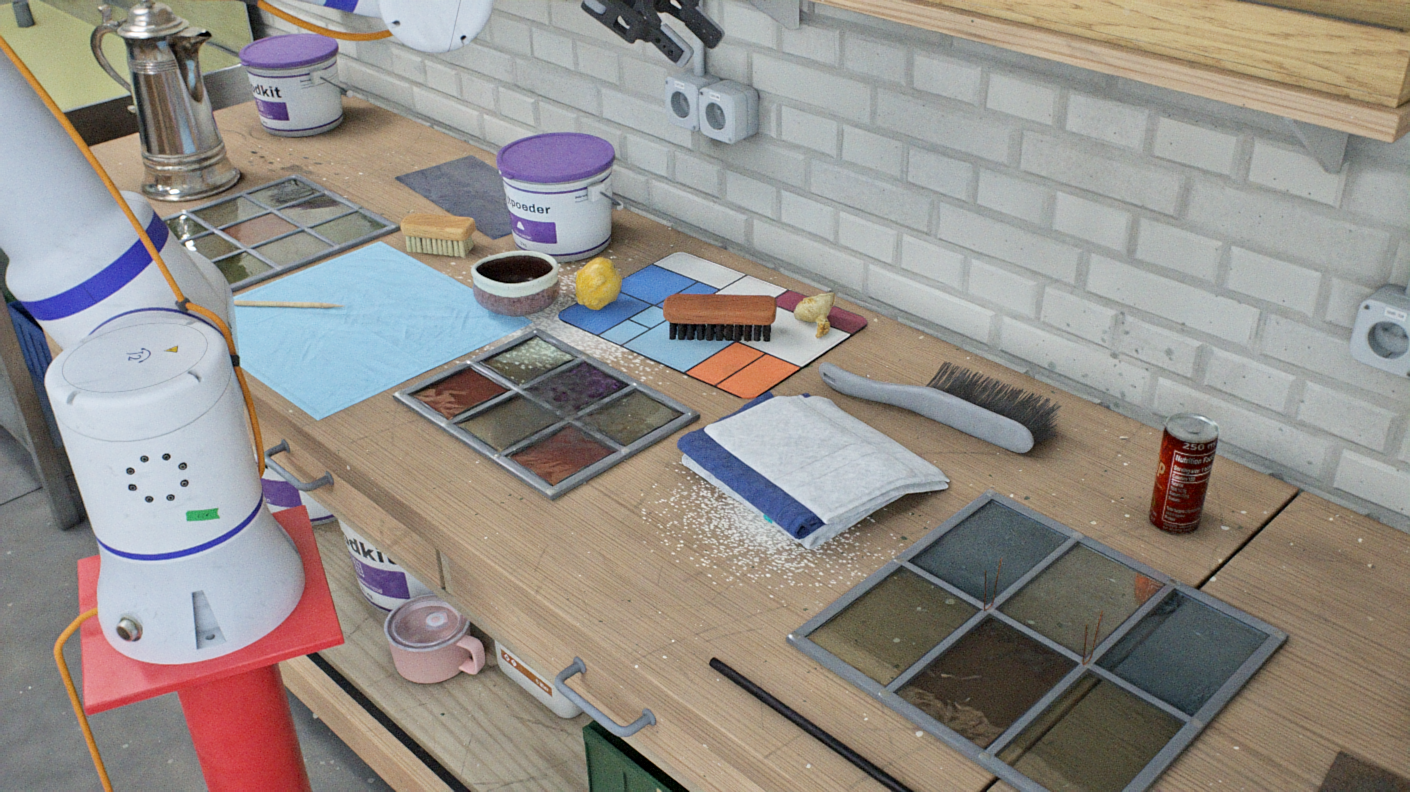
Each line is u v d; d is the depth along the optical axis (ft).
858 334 5.917
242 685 4.581
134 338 4.140
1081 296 5.349
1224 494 4.869
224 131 8.210
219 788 4.814
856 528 4.750
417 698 7.131
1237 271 4.810
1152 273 5.076
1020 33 4.409
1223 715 3.957
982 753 3.819
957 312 5.834
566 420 5.340
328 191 7.327
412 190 7.378
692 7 4.220
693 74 6.348
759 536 4.722
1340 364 4.673
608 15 4.026
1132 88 4.821
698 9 4.206
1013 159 5.324
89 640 4.370
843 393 5.509
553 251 6.538
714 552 4.655
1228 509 4.793
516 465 5.085
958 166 5.521
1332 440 4.816
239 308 6.250
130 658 4.293
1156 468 5.014
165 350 4.071
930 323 5.989
